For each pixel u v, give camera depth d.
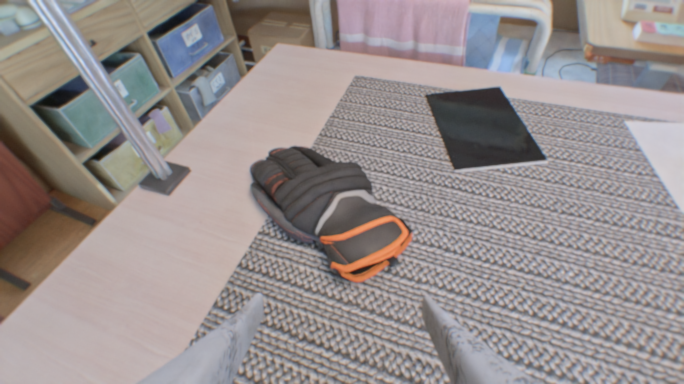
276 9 2.365
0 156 1.227
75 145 1.419
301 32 2.006
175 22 2.014
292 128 0.641
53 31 0.375
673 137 0.561
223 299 0.427
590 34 0.957
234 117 0.675
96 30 1.291
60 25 0.369
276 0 2.315
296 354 0.379
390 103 0.672
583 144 0.564
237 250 0.473
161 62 1.673
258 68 0.794
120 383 0.372
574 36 1.666
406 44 0.824
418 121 0.630
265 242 0.478
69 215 1.598
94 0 1.273
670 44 0.896
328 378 0.361
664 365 0.350
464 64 0.909
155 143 1.703
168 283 0.447
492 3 0.742
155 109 1.676
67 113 1.277
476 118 0.614
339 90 0.714
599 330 0.375
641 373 0.346
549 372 0.352
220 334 0.111
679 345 0.361
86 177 1.411
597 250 0.438
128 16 1.391
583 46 0.938
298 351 0.381
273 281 0.438
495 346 0.371
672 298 0.393
